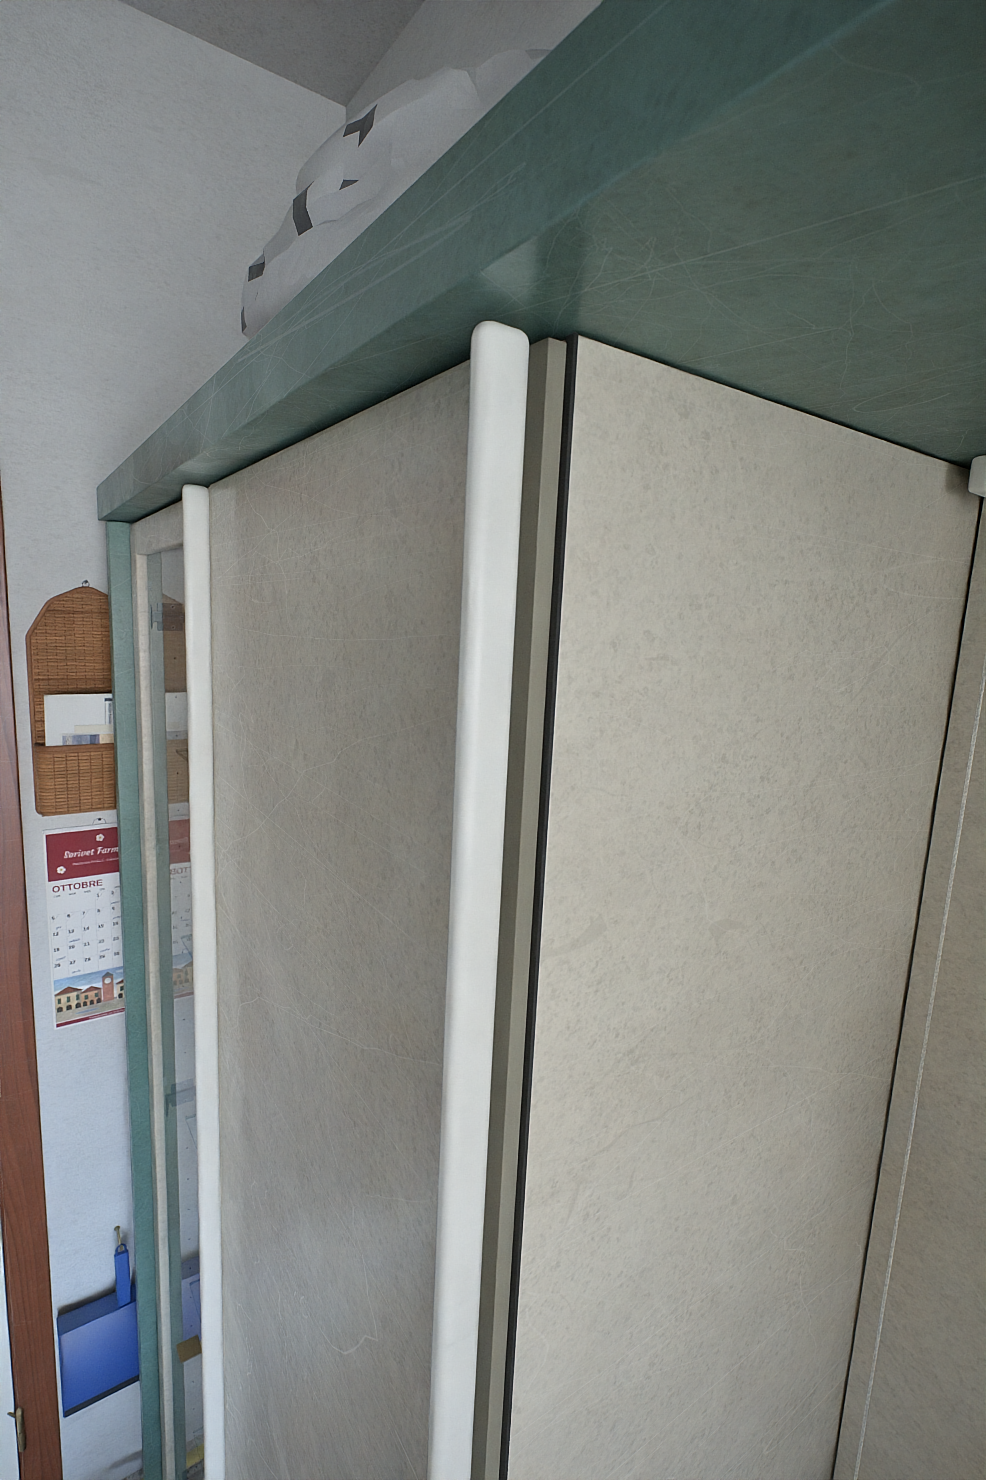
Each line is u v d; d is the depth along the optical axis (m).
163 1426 1.371
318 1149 0.566
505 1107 0.361
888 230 0.219
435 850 0.386
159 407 1.290
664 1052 0.421
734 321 0.289
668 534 0.354
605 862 0.367
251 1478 0.810
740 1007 0.459
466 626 0.306
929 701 0.535
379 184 0.383
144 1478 1.417
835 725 0.468
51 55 1.128
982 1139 0.549
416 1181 0.427
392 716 0.419
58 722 1.231
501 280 0.263
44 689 1.250
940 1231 0.578
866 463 0.440
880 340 0.301
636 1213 0.431
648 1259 0.446
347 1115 0.511
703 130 0.179
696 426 0.353
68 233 1.176
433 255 0.281
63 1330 1.390
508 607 0.310
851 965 0.533
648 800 0.378
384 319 0.316
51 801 1.258
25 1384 1.421
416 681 0.393
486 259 0.252
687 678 0.379
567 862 0.352
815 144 0.182
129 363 1.253
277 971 0.627
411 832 0.408
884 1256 0.617
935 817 0.564
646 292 0.267
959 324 0.282
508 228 0.241
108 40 1.165
